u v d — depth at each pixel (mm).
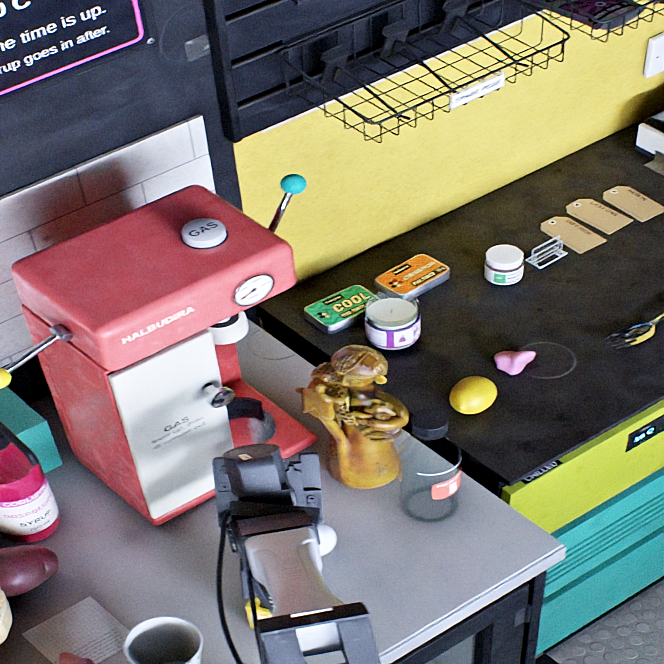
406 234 2369
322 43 1928
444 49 2084
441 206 2383
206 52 1852
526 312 2239
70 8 1667
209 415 1845
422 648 1952
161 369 1722
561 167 2471
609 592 2580
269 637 1400
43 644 1841
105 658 1824
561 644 2815
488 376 2152
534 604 2069
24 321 1986
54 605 1881
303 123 2050
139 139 1884
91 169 1864
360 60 1997
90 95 1790
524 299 2258
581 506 2231
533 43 2228
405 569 1901
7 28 1635
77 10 1674
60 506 1990
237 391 2092
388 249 2346
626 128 2536
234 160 2020
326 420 1884
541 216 2388
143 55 1795
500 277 2261
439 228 2376
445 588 1878
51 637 1848
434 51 2074
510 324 2223
